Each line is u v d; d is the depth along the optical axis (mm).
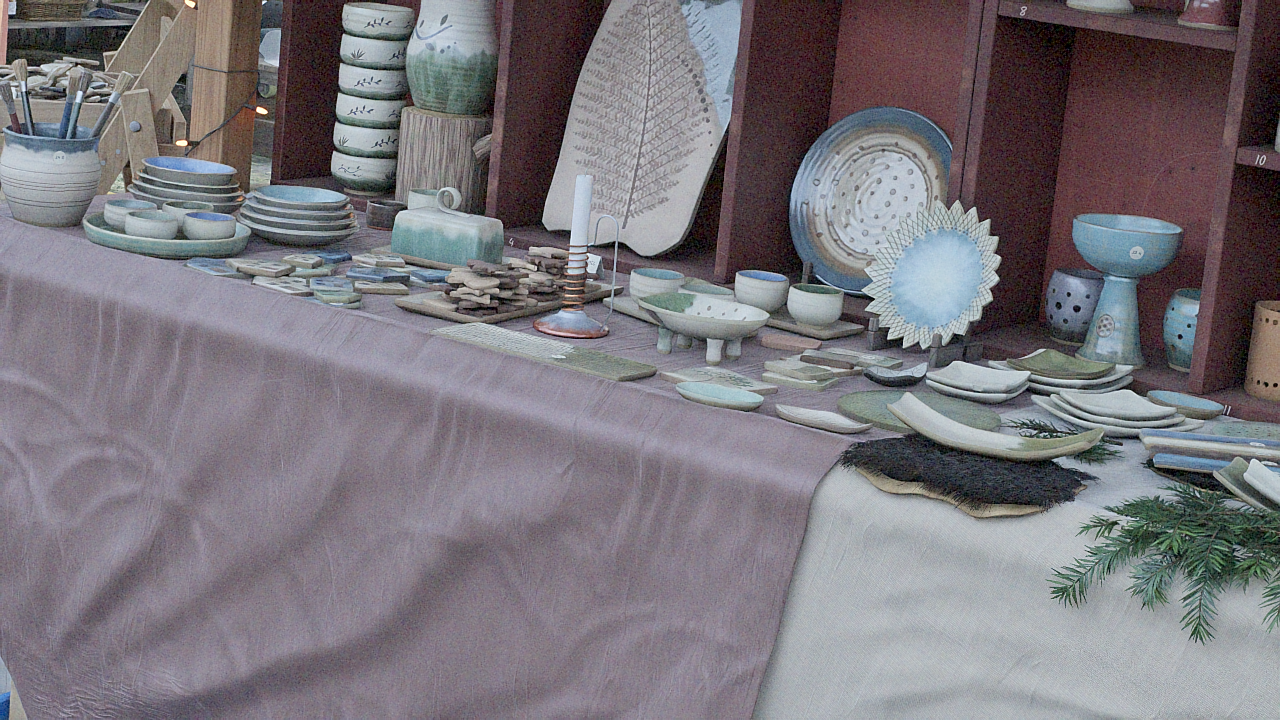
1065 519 2852
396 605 3340
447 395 3262
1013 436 3018
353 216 3846
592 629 3189
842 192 3827
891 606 2954
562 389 3204
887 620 2958
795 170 3852
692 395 3135
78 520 3638
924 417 3034
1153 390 3422
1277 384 3458
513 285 3522
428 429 3296
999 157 3567
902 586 2939
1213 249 3355
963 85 3527
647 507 3123
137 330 3558
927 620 2923
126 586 3593
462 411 3253
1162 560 2759
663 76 3956
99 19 11354
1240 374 3464
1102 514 2841
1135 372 3479
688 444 3084
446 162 4063
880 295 3559
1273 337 3386
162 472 3548
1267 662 2709
